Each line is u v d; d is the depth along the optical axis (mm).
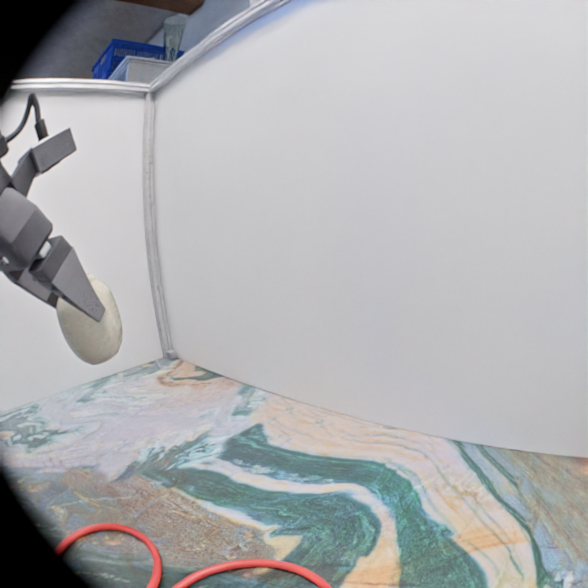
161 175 645
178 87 578
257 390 568
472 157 330
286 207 469
